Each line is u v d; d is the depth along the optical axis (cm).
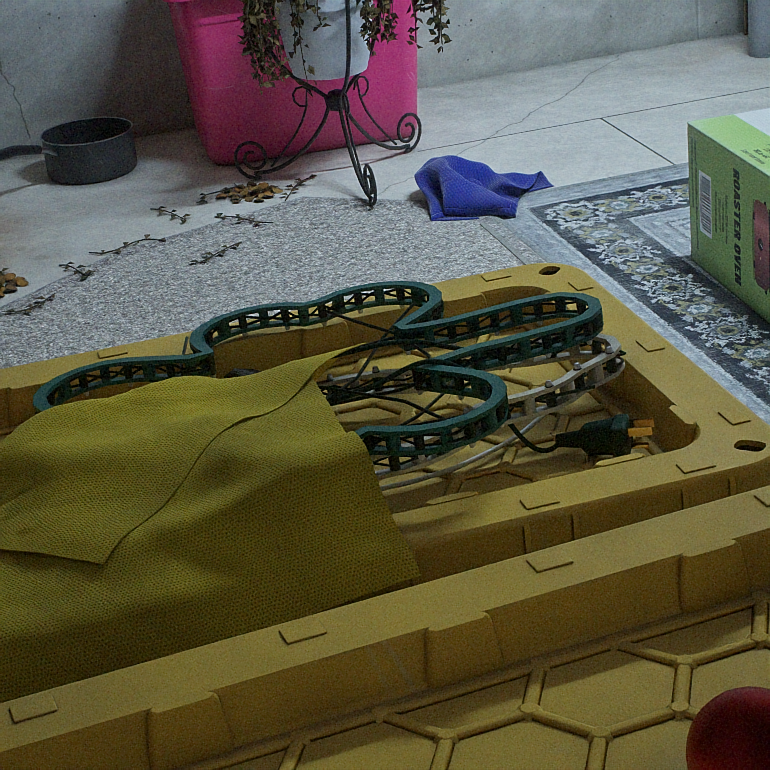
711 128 319.7
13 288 353.0
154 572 108.7
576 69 461.0
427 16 452.7
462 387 123.1
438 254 350.2
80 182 411.7
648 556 99.5
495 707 93.2
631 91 438.4
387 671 94.6
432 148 412.4
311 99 411.0
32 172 425.0
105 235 379.2
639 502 113.7
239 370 139.0
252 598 107.6
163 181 409.1
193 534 110.3
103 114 438.8
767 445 117.5
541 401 124.2
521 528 111.9
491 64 462.2
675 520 102.8
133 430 122.0
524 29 461.2
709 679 93.6
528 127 419.8
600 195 372.2
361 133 417.3
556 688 94.2
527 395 123.1
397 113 417.1
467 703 93.8
